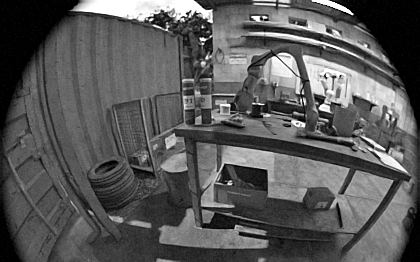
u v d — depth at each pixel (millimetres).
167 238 1066
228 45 2183
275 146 562
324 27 1196
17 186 418
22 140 464
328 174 1757
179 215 1285
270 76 2253
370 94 1419
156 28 1606
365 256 607
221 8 1699
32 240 479
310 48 1623
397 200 938
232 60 2339
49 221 762
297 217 932
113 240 979
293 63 1946
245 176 1263
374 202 1094
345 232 714
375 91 1307
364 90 1466
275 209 1027
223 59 2388
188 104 641
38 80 269
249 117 900
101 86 1242
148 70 1916
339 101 1881
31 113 533
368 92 1346
